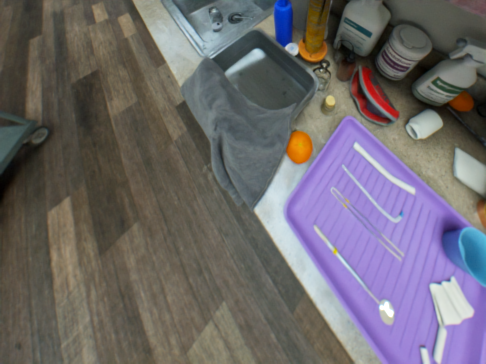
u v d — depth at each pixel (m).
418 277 0.289
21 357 0.555
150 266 0.757
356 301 0.270
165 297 0.699
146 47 1.625
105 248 0.781
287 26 0.566
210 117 0.386
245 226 0.873
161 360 0.589
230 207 0.920
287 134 0.369
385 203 0.359
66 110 1.202
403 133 0.459
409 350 0.237
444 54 0.545
